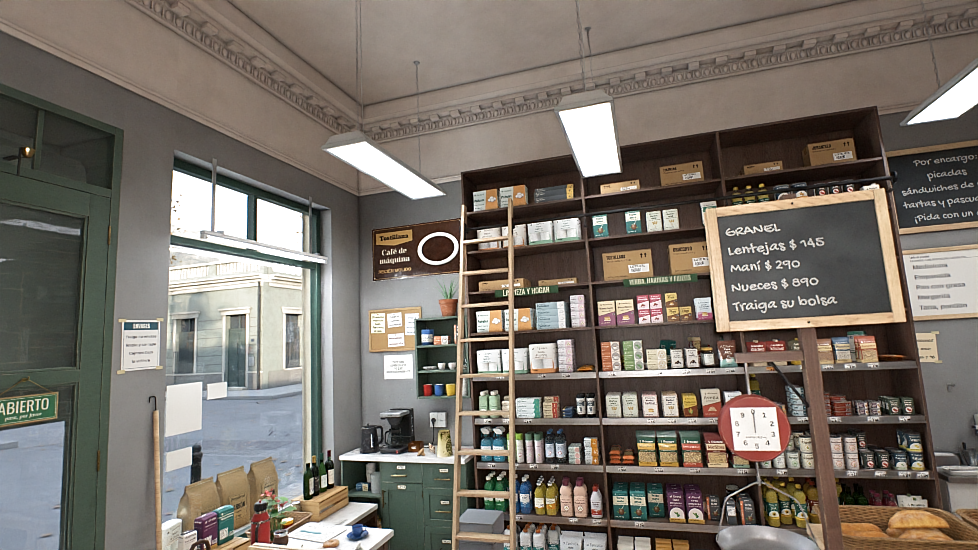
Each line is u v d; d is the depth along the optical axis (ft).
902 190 11.147
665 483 11.987
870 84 11.611
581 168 11.574
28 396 6.757
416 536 12.444
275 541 8.556
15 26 6.954
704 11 11.618
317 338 13.692
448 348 14.153
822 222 4.745
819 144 11.021
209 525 9.080
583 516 11.467
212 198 10.194
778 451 4.649
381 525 12.746
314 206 13.878
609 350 11.707
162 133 9.213
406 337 14.621
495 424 12.276
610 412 11.543
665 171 11.919
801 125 11.227
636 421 11.284
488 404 12.714
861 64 11.718
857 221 4.654
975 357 10.402
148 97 8.950
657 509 11.226
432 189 12.576
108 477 7.725
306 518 10.843
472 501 12.443
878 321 4.491
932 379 10.597
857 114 10.755
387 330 14.844
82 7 7.968
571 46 12.800
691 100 12.870
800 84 12.093
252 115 11.532
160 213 9.034
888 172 10.266
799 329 4.756
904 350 10.184
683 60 12.664
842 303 4.617
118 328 8.106
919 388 9.731
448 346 14.160
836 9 11.519
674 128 12.925
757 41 12.060
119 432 7.960
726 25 12.208
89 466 7.473
